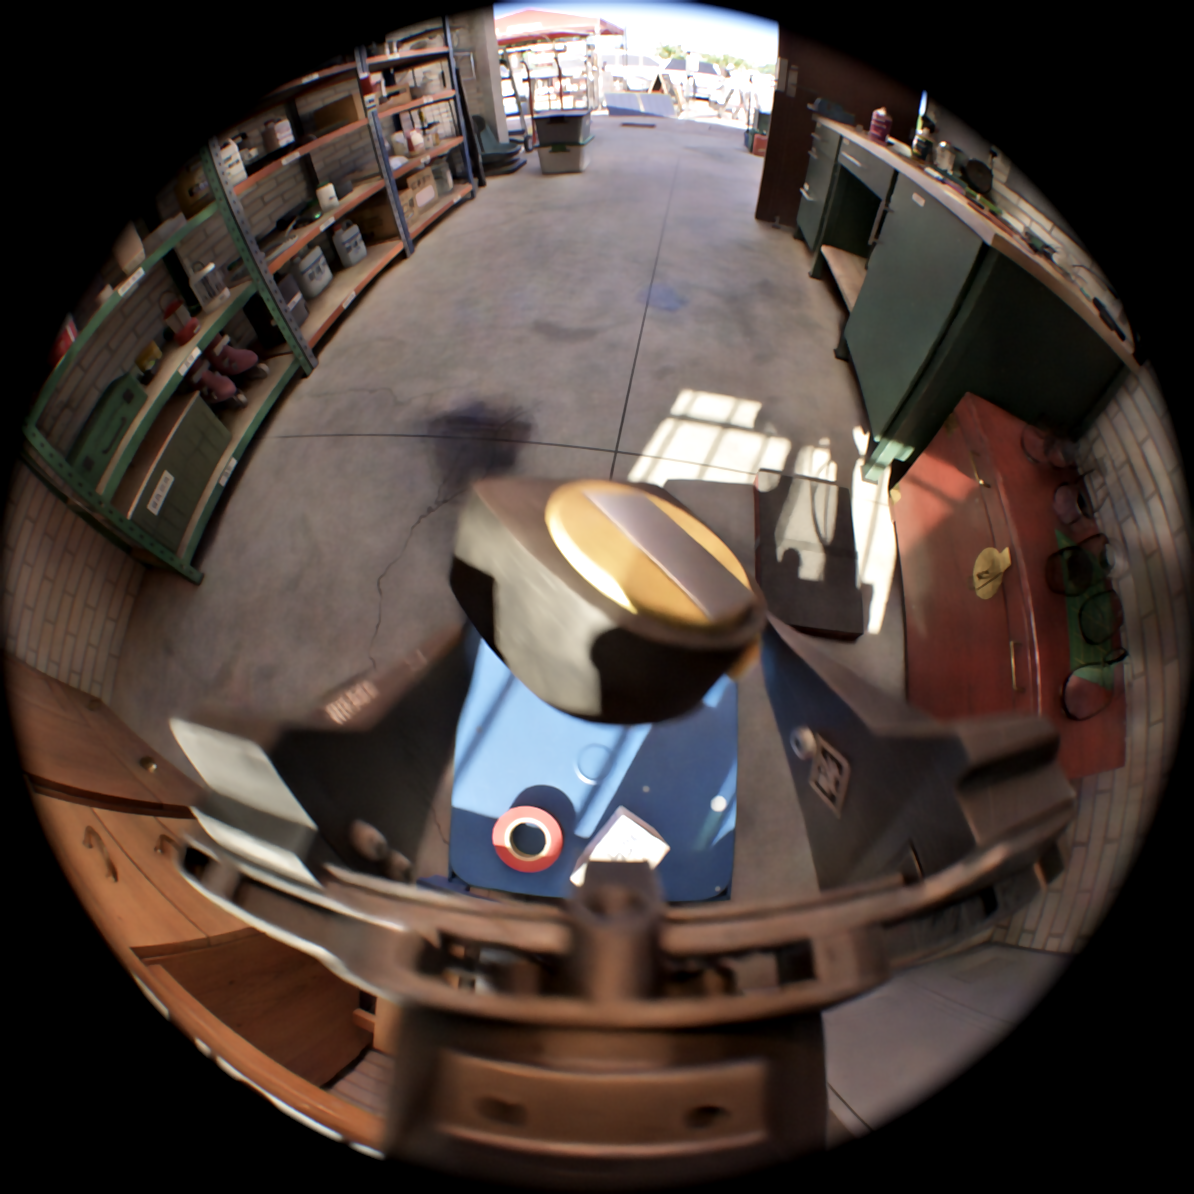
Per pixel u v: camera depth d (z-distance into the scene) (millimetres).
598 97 4121
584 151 2049
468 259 1655
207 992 216
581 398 1254
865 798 70
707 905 774
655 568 100
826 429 1207
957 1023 293
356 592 1048
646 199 1928
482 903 57
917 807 55
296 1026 363
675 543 111
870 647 963
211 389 1069
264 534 1128
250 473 1227
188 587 1076
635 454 1171
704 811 391
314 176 1143
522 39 3345
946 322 631
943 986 464
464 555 109
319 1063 367
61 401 478
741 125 3805
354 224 1402
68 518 664
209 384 1059
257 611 1037
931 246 594
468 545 107
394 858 79
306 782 58
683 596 95
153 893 263
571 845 383
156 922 213
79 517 722
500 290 1515
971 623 683
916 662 872
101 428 580
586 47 2547
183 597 1063
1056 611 501
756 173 2342
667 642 89
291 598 1048
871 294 971
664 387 1266
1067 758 407
